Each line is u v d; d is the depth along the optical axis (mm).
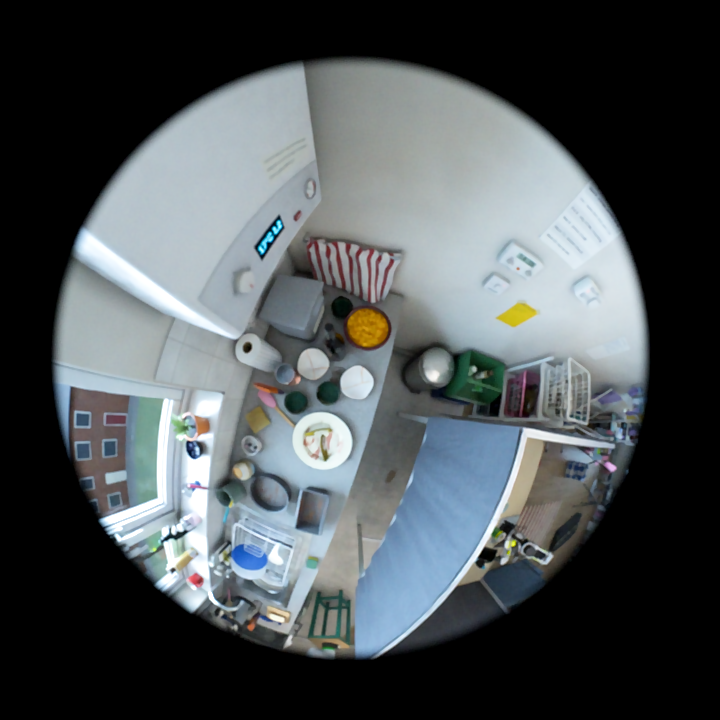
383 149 267
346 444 733
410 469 1531
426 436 843
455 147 199
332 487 708
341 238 646
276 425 769
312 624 568
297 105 106
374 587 455
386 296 898
